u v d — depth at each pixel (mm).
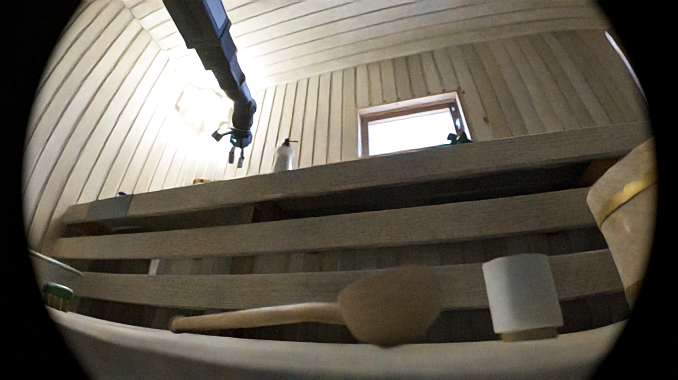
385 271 228
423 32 1623
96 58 1259
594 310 846
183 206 852
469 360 118
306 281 621
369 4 1487
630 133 556
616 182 268
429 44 1693
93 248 893
